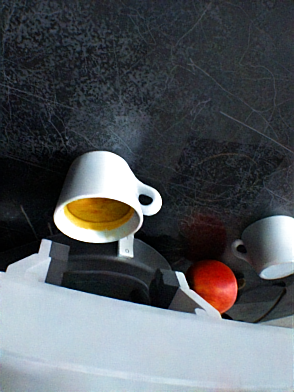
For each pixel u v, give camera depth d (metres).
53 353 0.097
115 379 0.098
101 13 0.175
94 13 0.175
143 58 0.200
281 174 0.295
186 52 0.197
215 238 0.384
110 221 0.277
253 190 0.313
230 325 0.139
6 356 0.092
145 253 0.356
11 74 0.203
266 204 0.333
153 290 0.184
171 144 0.261
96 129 0.245
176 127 0.247
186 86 0.218
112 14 0.176
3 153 0.259
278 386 0.112
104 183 0.233
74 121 0.238
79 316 0.116
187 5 0.173
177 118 0.240
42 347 0.097
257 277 0.490
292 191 0.317
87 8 0.172
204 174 0.291
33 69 0.201
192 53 0.198
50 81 0.210
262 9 0.174
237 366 0.116
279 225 0.344
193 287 0.390
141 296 0.303
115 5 0.172
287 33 0.186
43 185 0.294
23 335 0.099
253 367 0.118
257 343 0.133
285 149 0.269
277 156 0.275
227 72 0.209
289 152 0.272
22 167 0.274
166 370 0.105
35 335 0.101
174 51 0.197
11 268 0.138
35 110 0.228
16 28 0.178
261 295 0.561
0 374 0.085
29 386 0.085
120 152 0.265
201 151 0.268
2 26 0.176
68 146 0.257
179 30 0.185
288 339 0.141
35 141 0.251
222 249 0.407
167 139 0.256
